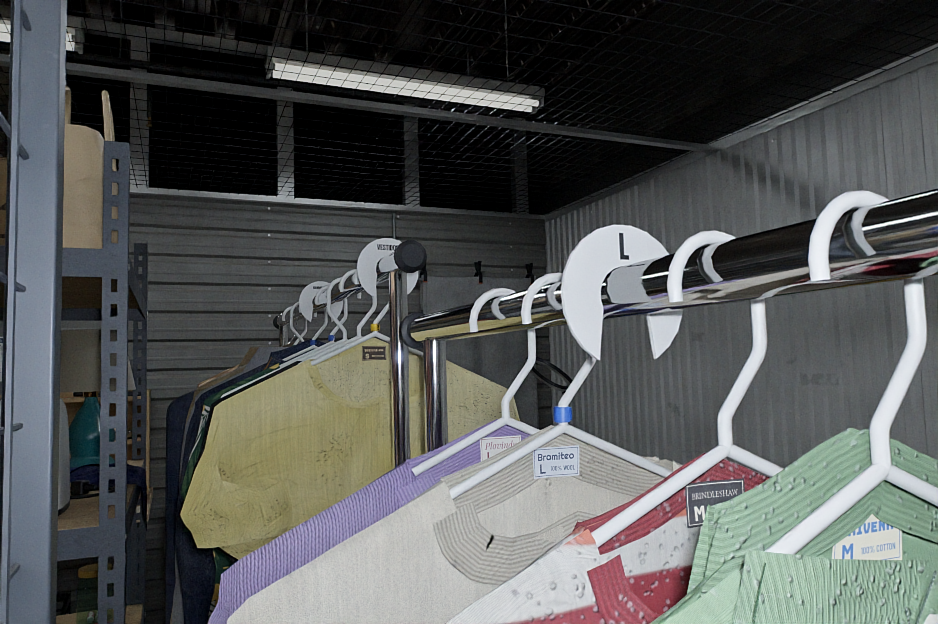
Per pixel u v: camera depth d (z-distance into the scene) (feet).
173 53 13.349
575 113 14.669
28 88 1.290
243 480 3.130
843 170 8.423
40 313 1.268
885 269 0.864
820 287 0.970
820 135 8.684
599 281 1.394
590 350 1.372
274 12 12.230
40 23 1.307
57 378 1.305
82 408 5.538
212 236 12.388
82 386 5.324
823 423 8.625
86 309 6.081
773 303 9.352
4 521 1.080
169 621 5.416
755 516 0.838
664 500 1.136
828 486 0.890
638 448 12.048
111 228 3.530
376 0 12.116
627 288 1.326
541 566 0.993
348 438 3.289
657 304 1.272
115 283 4.540
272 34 12.812
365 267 3.169
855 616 0.783
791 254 0.973
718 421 1.160
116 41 12.836
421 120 17.328
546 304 1.613
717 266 1.106
